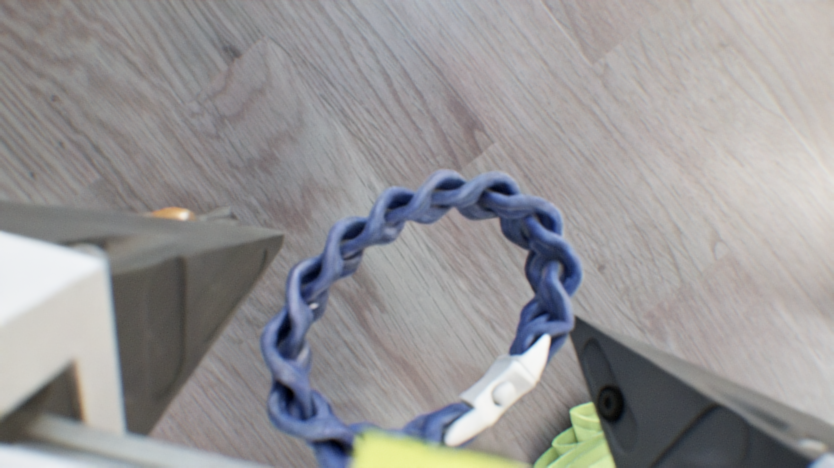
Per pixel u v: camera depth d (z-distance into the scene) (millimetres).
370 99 237
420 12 233
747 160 230
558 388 242
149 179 245
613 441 81
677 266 235
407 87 235
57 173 247
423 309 242
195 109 241
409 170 238
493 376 98
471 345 242
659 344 238
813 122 227
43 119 245
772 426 61
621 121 232
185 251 58
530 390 242
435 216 116
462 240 239
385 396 246
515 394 94
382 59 235
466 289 241
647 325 237
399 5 233
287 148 240
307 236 243
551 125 233
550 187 235
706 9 226
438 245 240
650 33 228
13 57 244
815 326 234
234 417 251
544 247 106
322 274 96
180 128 242
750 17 226
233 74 239
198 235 72
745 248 233
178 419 253
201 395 251
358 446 87
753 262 233
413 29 234
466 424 87
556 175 235
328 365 247
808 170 229
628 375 82
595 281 237
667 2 227
